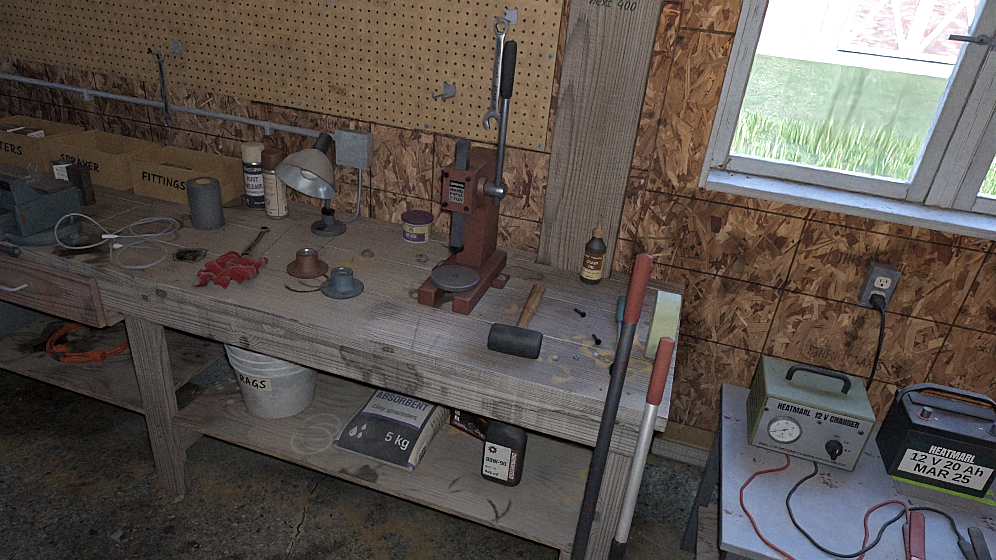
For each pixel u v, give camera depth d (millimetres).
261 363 1690
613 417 1233
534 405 1322
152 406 1786
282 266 1638
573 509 1625
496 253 1719
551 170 1678
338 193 1985
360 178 1883
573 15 1502
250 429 1778
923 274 1560
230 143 2033
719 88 1527
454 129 1751
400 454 1651
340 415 1864
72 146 1981
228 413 1828
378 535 1859
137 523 1821
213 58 1892
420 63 1702
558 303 1596
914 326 1618
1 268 1663
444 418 1836
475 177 1416
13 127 2141
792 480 1391
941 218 1507
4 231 1551
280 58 1824
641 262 1163
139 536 1783
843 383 1462
